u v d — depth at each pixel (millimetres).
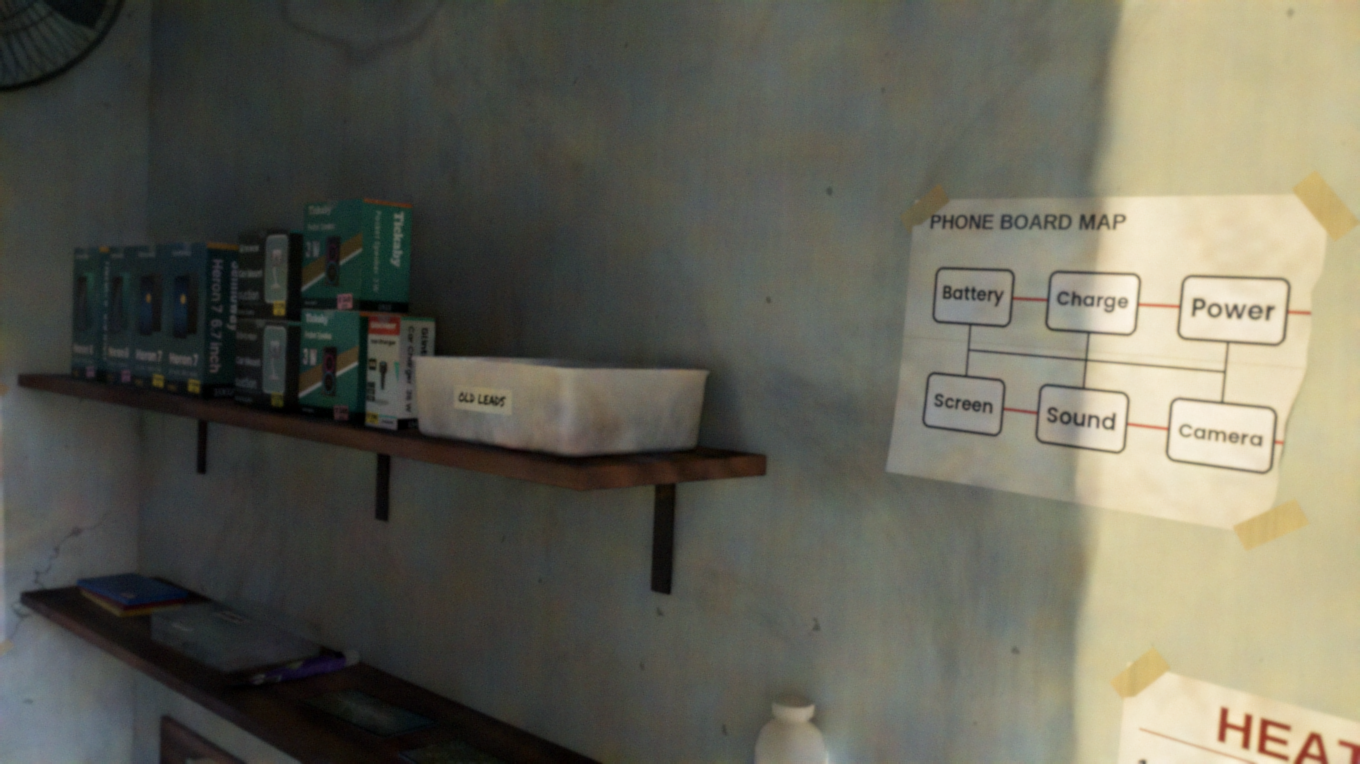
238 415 1254
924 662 916
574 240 1204
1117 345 809
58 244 1857
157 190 1919
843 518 970
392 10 1439
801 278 1001
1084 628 827
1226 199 761
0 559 1824
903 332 930
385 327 1115
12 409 1824
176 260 1426
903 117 931
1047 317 845
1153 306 792
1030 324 854
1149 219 795
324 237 1188
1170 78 786
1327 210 720
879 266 946
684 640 1095
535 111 1248
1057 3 842
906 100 929
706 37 1078
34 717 1872
